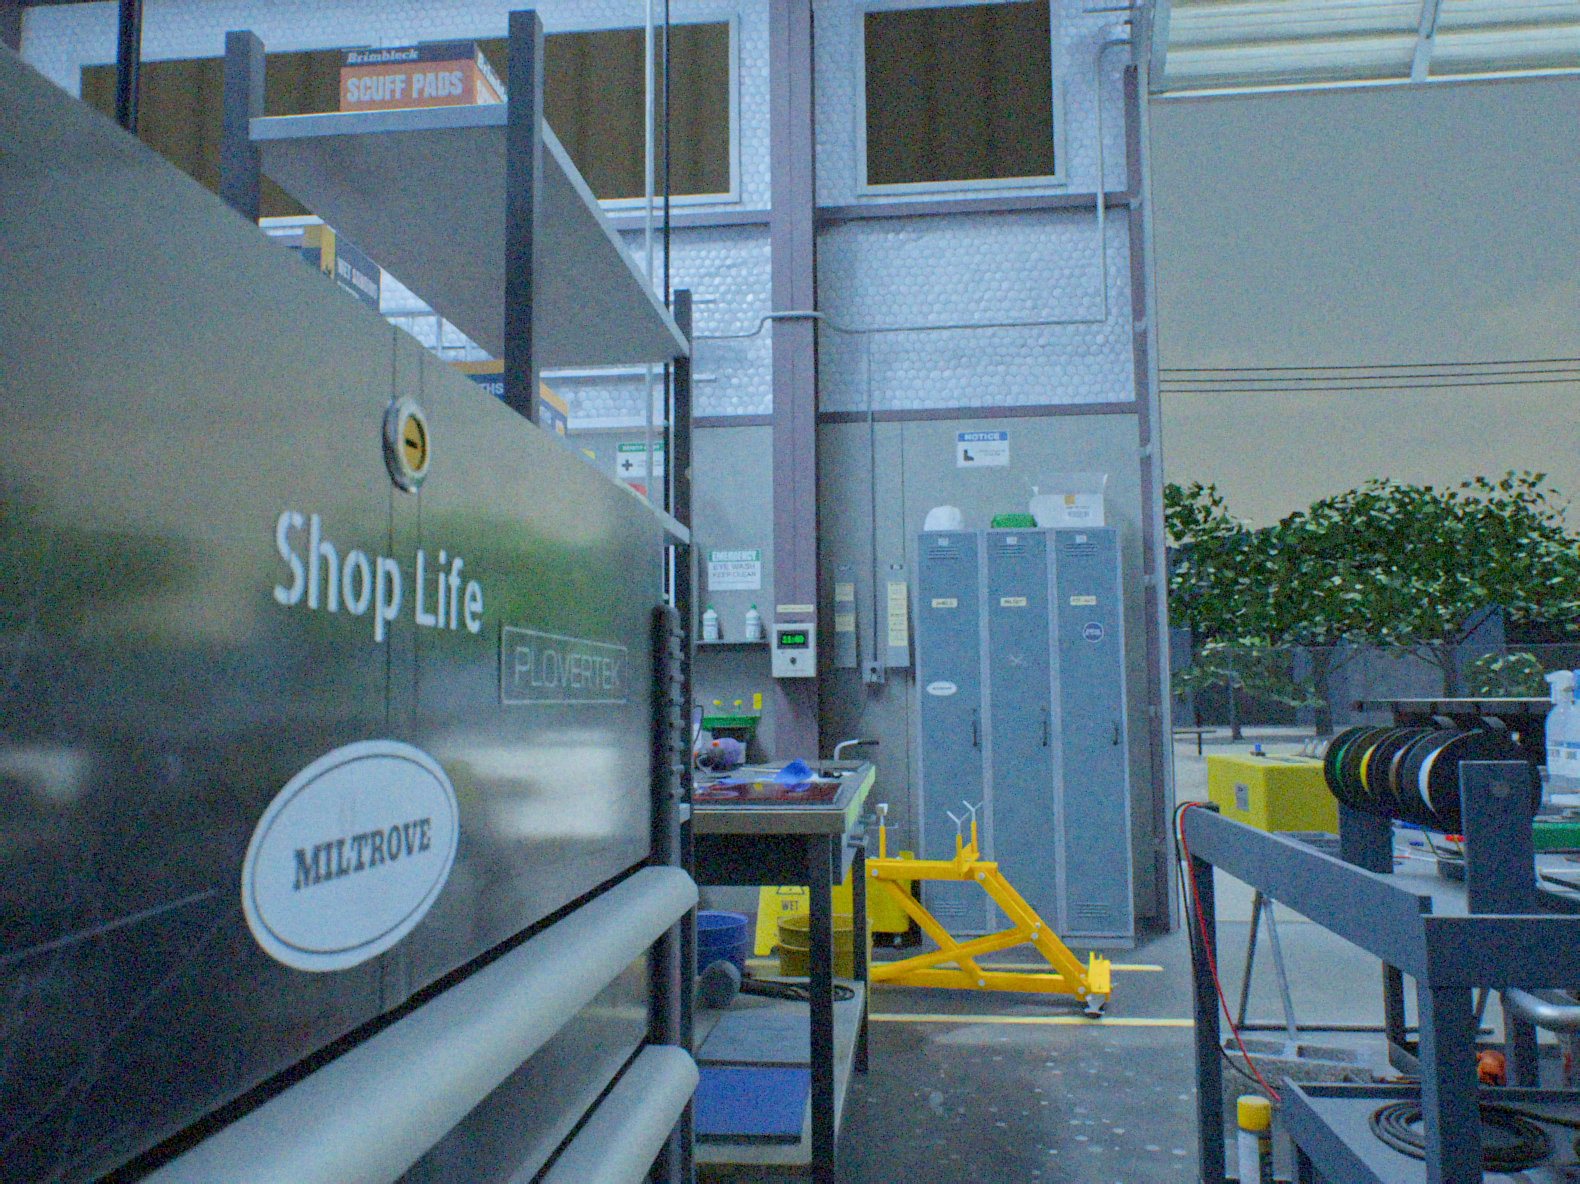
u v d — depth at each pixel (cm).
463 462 41.6
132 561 23.9
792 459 567.7
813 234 606.1
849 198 616.4
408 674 36.8
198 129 658.4
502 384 130.4
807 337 572.2
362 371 34.1
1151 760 567.2
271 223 646.5
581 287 175.3
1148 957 497.8
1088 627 530.2
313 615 31.0
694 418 605.2
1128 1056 361.0
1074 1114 311.2
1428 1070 109.8
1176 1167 275.5
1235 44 576.4
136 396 24.1
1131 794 566.9
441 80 134.4
